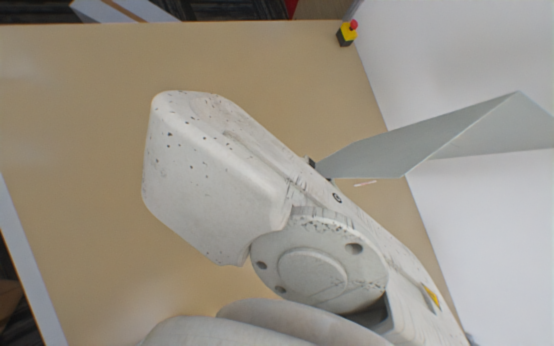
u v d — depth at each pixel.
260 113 0.542
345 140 0.660
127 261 0.373
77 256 0.346
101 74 0.403
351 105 0.699
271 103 0.562
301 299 0.078
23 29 0.364
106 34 0.418
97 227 0.363
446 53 0.515
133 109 0.417
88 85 0.391
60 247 0.339
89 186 0.368
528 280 0.525
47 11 1.003
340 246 0.056
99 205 0.369
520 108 0.109
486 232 0.576
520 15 0.388
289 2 1.602
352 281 0.062
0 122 0.333
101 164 0.380
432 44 0.536
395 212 0.706
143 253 0.385
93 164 0.375
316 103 0.632
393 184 0.726
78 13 0.833
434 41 0.530
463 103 0.520
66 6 1.039
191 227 0.062
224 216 0.053
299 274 0.066
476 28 0.449
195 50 0.494
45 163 0.348
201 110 0.063
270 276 0.077
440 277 0.755
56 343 0.321
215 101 0.080
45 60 0.370
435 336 0.061
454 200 0.628
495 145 0.159
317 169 0.167
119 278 0.365
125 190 0.389
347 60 0.729
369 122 0.725
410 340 0.056
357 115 0.704
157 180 0.055
